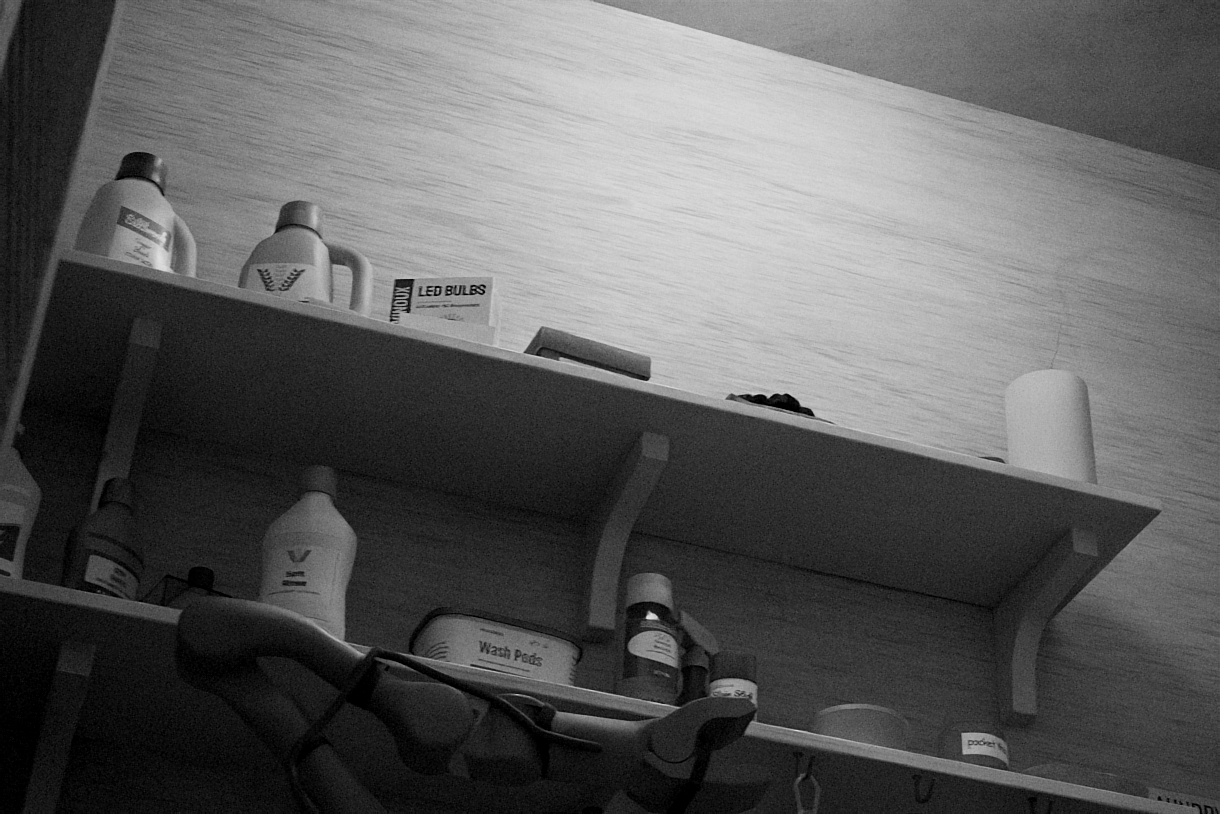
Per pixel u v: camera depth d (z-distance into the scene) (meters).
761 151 3.265
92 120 1.731
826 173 3.282
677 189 3.167
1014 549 2.793
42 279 1.591
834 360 3.078
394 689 2.031
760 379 3.016
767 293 3.109
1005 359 3.184
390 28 3.166
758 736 2.340
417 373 2.541
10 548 2.266
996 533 2.764
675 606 2.762
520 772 2.020
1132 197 3.470
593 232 3.070
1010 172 3.412
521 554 2.733
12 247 1.411
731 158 3.237
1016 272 3.292
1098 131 3.512
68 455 2.609
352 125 3.040
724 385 2.990
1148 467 3.154
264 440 2.670
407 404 2.593
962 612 2.901
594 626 2.663
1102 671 2.920
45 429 2.619
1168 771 2.862
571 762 2.027
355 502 2.699
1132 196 3.471
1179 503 3.134
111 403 2.620
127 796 2.397
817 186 3.261
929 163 3.366
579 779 2.038
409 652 2.606
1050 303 3.278
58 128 1.554
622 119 3.211
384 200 2.983
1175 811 2.457
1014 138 3.460
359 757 2.423
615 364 2.623
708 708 2.066
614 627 2.669
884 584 2.879
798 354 3.063
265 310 2.456
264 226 2.893
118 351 2.533
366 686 2.033
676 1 3.322
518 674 2.374
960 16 3.320
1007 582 2.860
